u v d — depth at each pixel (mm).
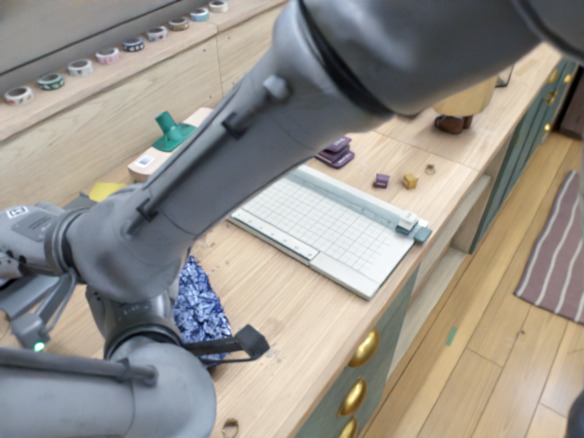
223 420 590
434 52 168
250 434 577
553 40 142
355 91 189
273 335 677
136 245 308
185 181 260
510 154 1519
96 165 924
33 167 815
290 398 609
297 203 855
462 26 160
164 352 337
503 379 1570
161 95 983
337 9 173
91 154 903
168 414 296
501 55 162
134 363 298
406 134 1037
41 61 849
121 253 318
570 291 1818
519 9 144
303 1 193
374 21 172
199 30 995
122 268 327
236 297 726
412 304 1678
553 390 1538
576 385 1548
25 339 314
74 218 385
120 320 413
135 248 310
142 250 309
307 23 187
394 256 760
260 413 596
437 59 169
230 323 693
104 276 338
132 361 315
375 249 772
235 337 394
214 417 334
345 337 673
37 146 805
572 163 2413
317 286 739
